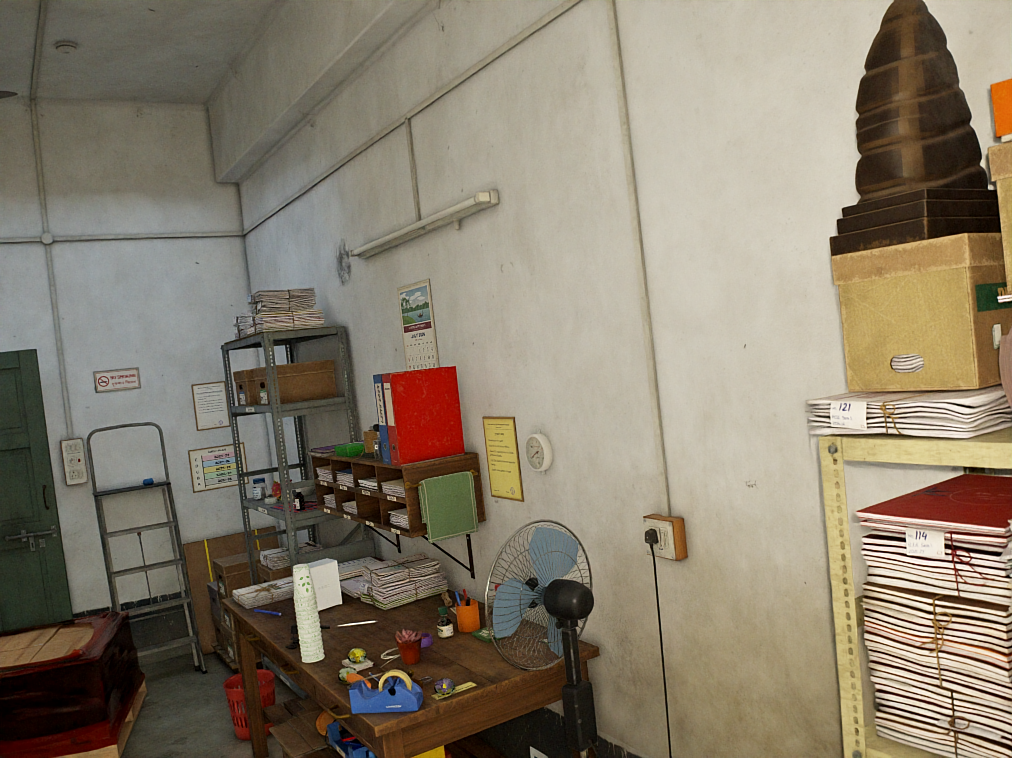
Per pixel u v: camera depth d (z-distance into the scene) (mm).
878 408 1267
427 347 3493
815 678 1968
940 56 1373
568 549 2490
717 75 2015
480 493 3236
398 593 3382
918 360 1313
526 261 2809
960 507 1249
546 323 2752
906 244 1286
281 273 5056
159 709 4457
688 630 2333
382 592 3359
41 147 4993
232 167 5221
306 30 3866
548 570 2377
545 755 2783
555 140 2597
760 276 1979
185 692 4678
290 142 4666
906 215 1321
